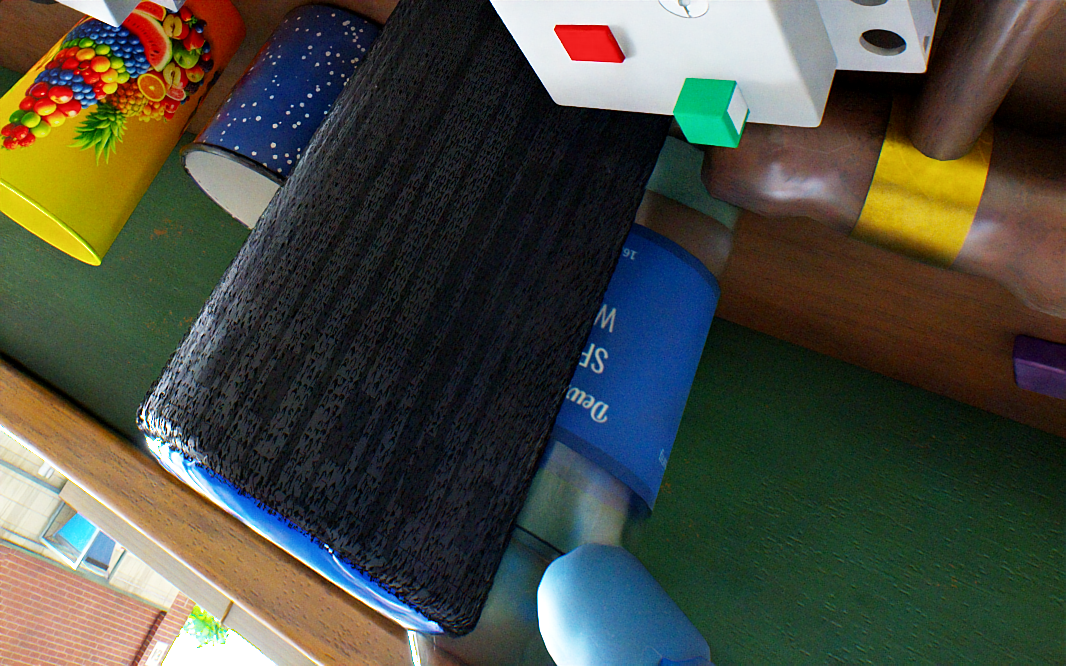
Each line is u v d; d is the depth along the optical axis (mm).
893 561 328
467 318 198
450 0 251
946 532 329
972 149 211
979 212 206
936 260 217
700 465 370
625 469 250
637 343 266
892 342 345
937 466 343
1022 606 308
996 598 312
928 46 165
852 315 344
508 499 198
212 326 210
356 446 180
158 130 379
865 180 218
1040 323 288
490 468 192
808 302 354
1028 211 203
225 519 345
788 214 235
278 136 325
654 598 135
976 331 310
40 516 10139
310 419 182
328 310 196
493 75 230
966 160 209
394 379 188
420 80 233
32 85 367
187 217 553
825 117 225
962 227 208
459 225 207
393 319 194
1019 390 325
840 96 229
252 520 180
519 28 191
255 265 215
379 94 236
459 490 184
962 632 309
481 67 231
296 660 334
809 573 334
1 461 9467
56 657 10873
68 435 392
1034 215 203
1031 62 213
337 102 272
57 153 348
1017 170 207
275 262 211
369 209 211
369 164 219
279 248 215
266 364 192
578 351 222
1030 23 173
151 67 378
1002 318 297
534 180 216
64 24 560
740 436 372
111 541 10290
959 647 306
